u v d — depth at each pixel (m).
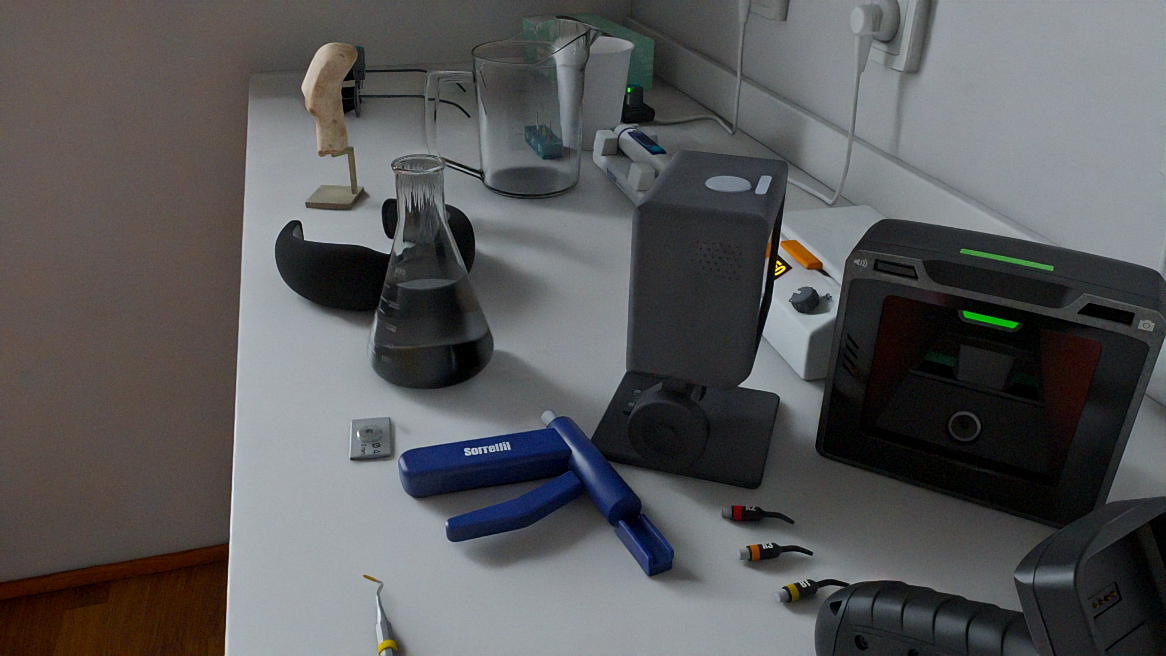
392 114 1.201
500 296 0.746
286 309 0.721
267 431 0.577
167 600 1.671
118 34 1.319
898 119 0.876
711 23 1.236
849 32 0.934
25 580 1.665
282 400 0.608
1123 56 0.630
